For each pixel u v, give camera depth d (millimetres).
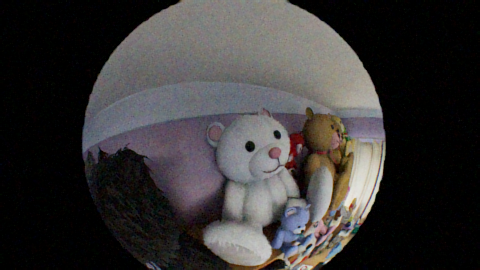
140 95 163
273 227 204
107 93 66
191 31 66
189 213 248
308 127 291
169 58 107
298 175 463
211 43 103
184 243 75
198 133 263
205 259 73
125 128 166
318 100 463
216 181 284
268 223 189
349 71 81
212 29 72
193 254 67
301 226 115
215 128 232
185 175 249
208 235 102
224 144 193
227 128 214
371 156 331
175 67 139
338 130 303
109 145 137
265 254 81
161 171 221
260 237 95
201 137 267
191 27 58
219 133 231
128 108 158
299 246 155
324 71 152
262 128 175
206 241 98
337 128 312
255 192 200
